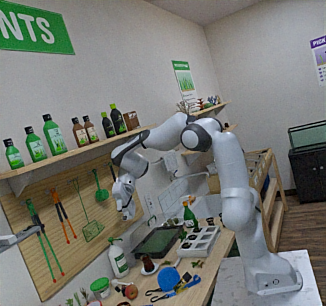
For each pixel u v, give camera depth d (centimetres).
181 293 125.1
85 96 168.0
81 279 140.3
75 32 171.2
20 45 135.1
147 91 232.7
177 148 250.2
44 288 121.0
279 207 361.0
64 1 168.1
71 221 139.9
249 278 109.5
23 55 136.2
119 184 118.9
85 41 177.6
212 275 131.2
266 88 391.8
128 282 146.9
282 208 360.8
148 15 261.3
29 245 119.0
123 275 153.3
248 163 289.5
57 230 132.0
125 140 193.8
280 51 372.3
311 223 323.1
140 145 118.4
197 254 150.3
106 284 137.7
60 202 130.6
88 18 184.6
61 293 129.3
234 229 99.3
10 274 111.6
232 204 99.7
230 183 101.9
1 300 107.0
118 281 150.9
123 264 153.5
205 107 316.8
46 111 141.6
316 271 243.9
